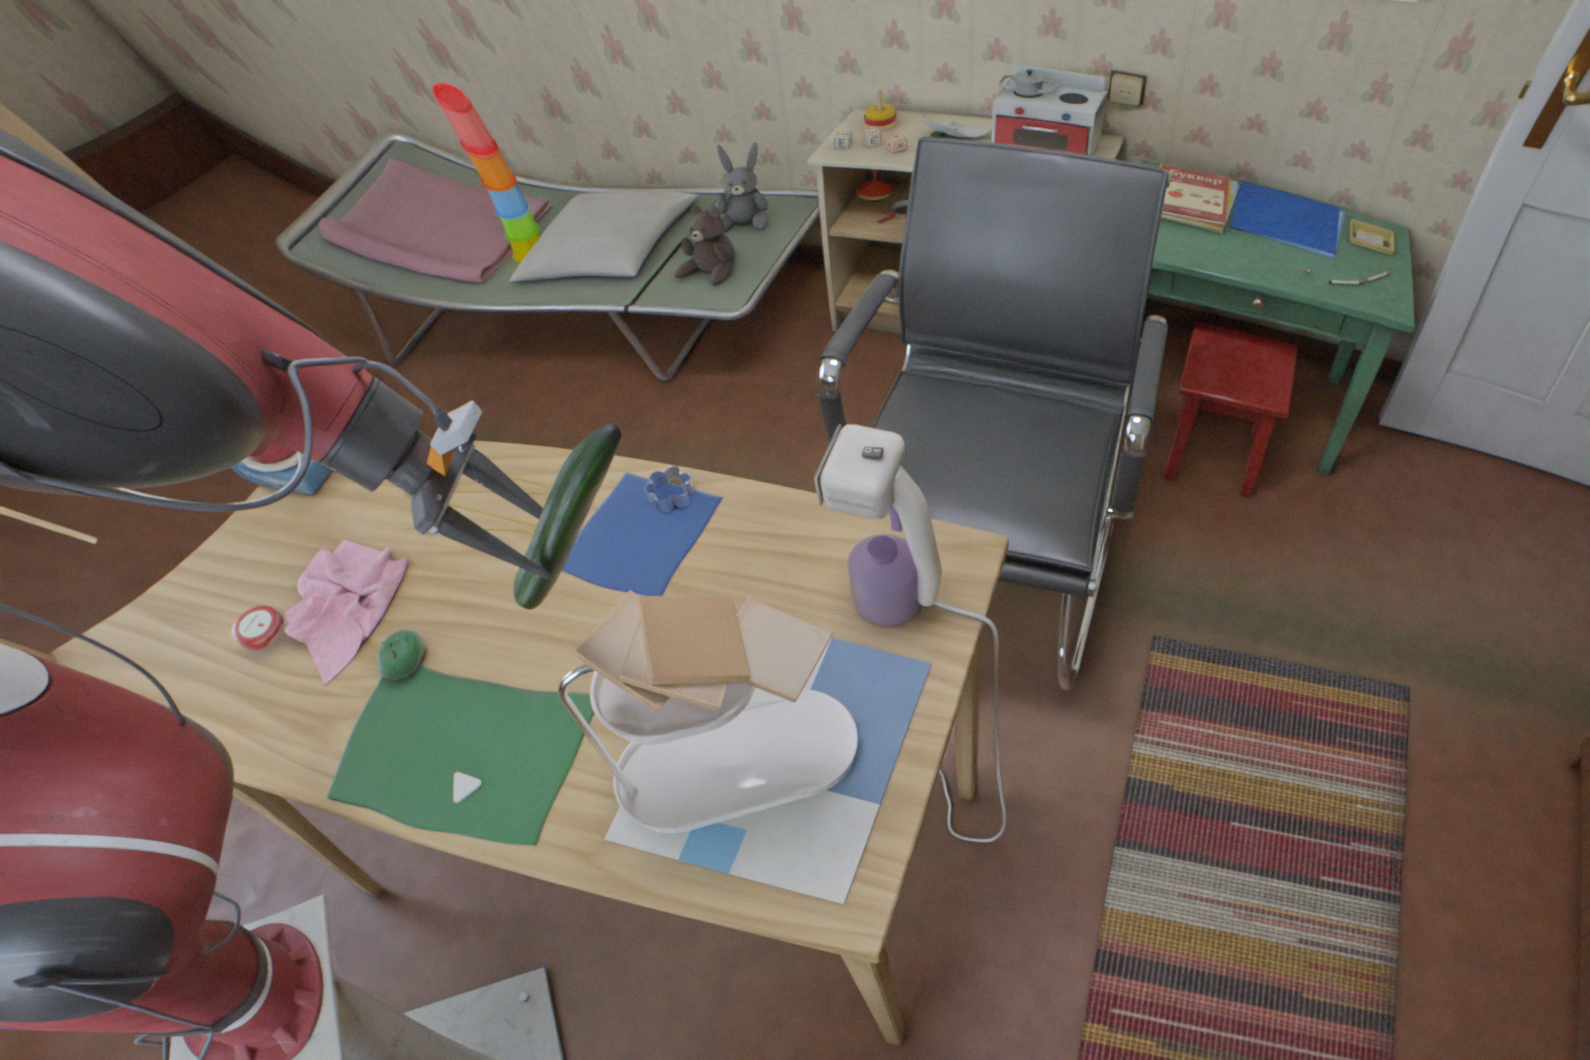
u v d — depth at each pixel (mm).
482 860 1157
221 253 2664
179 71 2720
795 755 1211
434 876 1937
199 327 536
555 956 1891
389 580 1278
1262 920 2006
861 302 1725
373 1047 1298
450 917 1906
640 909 1941
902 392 1881
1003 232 1673
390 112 2528
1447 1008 1962
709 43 2116
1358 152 2051
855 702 1263
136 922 817
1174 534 2404
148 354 503
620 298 2248
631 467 1403
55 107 2623
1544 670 2314
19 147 560
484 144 2074
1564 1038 1950
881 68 2092
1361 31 1820
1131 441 1646
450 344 2601
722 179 2483
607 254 2213
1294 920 2011
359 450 642
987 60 2032
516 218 2213
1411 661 2296
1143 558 2368
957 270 1737
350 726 1209
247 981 1001
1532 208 1865
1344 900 2036
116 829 821
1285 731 2190
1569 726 2254
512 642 1273
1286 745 2176
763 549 1355
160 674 1224
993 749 2134
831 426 1753
